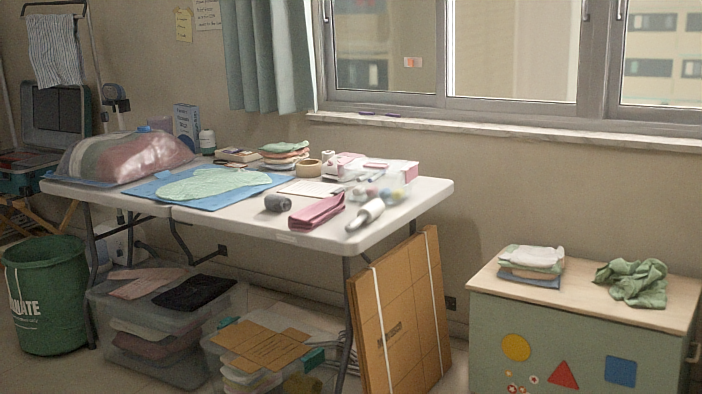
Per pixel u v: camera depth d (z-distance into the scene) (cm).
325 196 234.3
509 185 255.8
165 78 342.3
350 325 217.6
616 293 213.8
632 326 202.4
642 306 207.4
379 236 204.2
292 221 204.8
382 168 223.0
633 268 219.8
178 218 230.6
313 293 326.1
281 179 256.3
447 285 283.8
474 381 239.5
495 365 232.8
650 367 202.8
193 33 323.1
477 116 262.7
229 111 324.4
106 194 250.7
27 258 299.4
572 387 218.5
